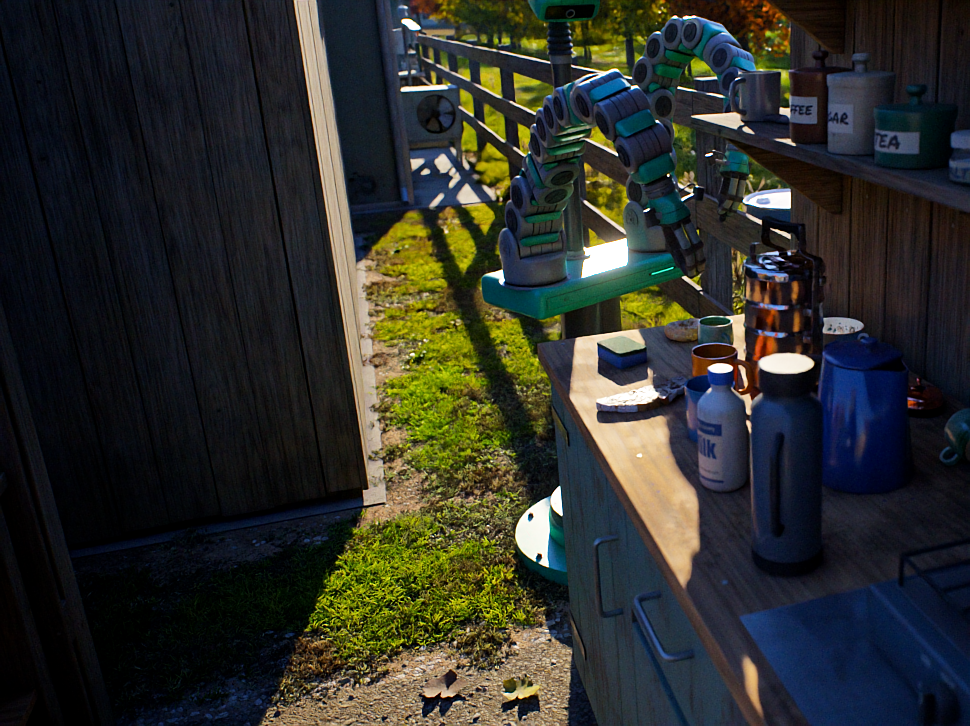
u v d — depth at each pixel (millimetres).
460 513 3108
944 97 1609
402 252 6527
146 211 2776
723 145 3687
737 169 2318
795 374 1091
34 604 1960
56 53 2594
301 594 2685
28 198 2671
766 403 1117
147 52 2661
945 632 933
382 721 2211
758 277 1640
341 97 7743
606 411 1665
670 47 2515
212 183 2808
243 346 2968
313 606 2650
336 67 7666
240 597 2692
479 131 10155
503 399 4013
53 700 1983
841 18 1888
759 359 1689
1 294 2718
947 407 1626
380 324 4966
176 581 2800
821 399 1368
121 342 2855
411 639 2491
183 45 2684
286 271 2943
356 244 6863
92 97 2652
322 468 3308
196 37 2687
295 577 2780
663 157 1754
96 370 2855
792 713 944
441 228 7217
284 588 2720
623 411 1651
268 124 2811
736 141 1893
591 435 1579
